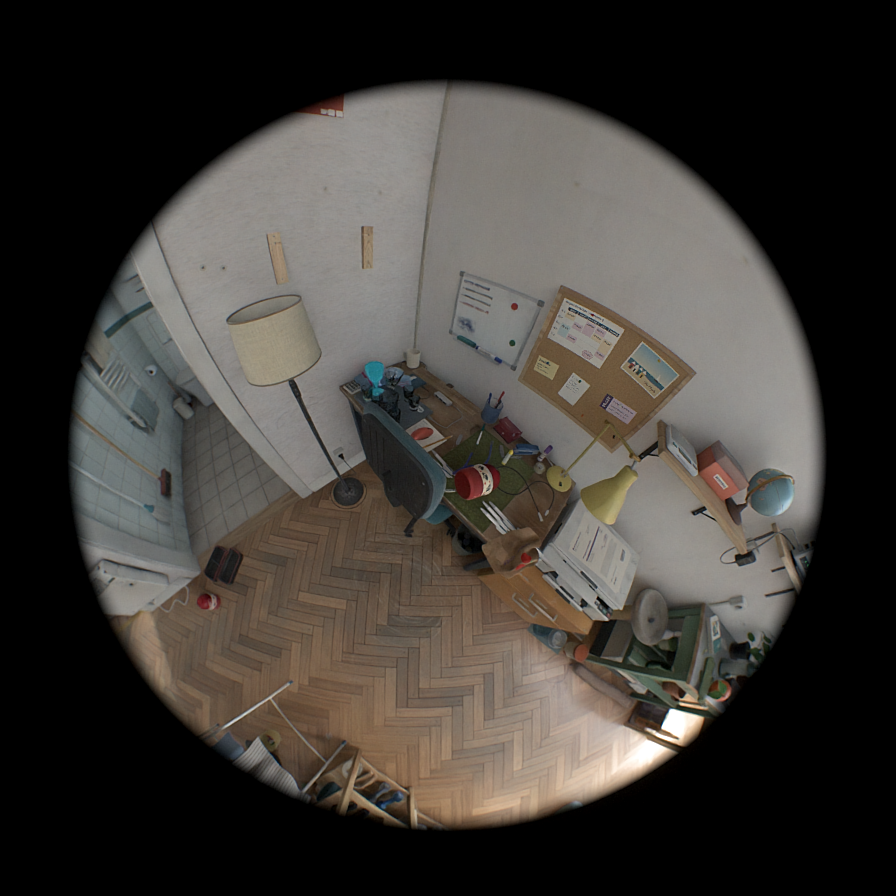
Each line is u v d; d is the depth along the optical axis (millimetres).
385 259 648
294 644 764
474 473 637
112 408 444
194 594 695
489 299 675
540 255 464
